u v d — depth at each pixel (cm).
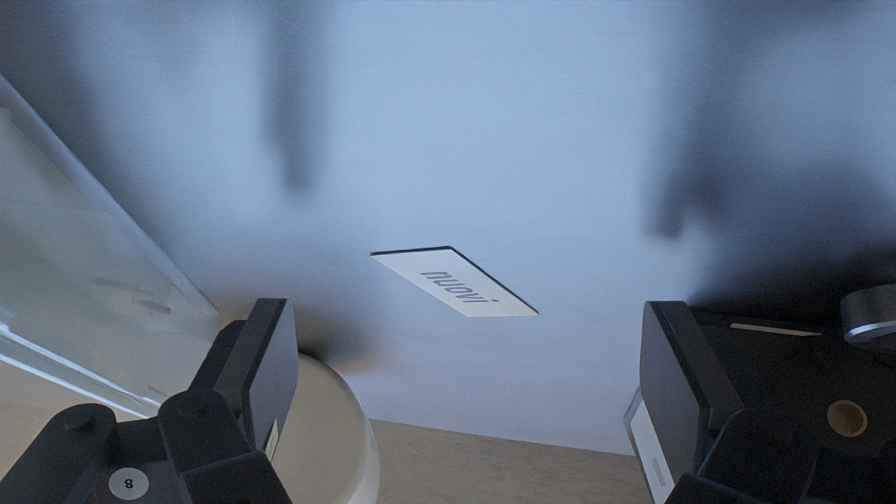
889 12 7.0
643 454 26.9
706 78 8.7
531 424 35.5
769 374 15.3
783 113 9.0
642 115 9.7
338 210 14.8
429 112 10.7
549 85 9.5
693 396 11.0
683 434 11.5
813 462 9.1
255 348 14.1
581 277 15.7
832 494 9.1
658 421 13.1
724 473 9.2
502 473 71.5
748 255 13.0
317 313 22.7
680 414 11.7
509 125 10.6
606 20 8.2
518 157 11.4
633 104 9.5
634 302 16.5
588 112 9.9
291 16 9.3
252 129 12.3
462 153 11.7
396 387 32.3
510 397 29.8
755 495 8.8
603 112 9.8
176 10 9.7
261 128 12.2
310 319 23.6
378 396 35.6
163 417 12.2
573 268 15.3
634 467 69.2
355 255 17.1
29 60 11.7
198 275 21.3
